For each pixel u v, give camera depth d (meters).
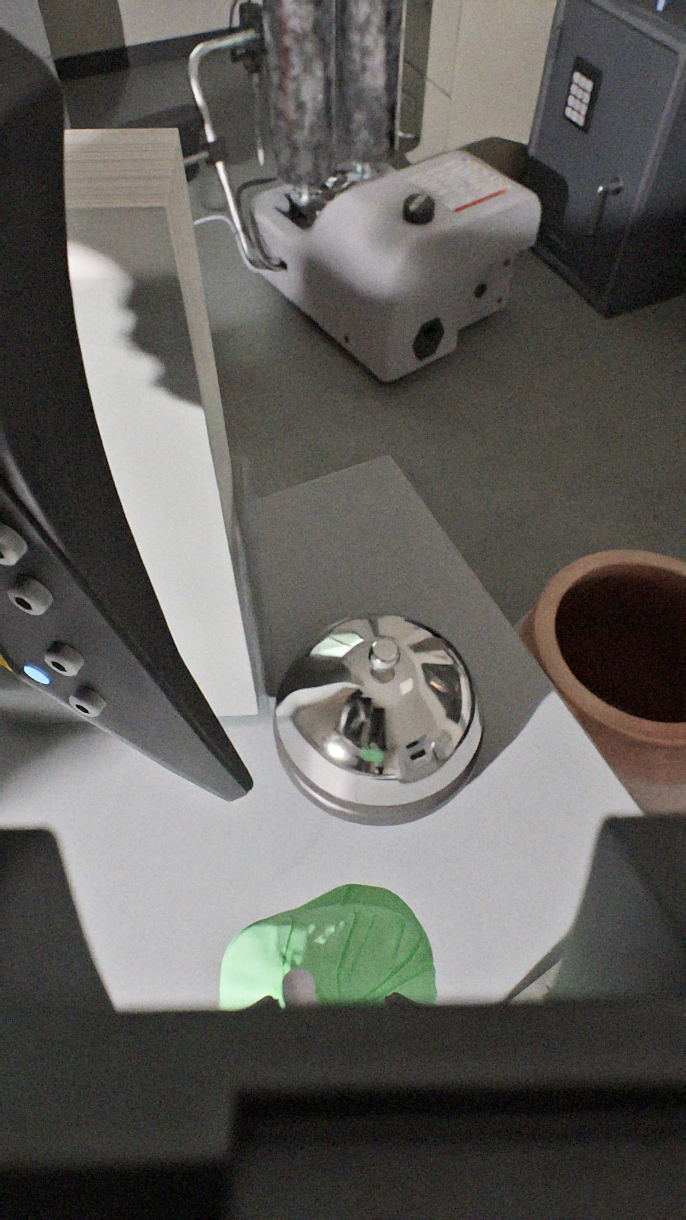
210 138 1.789
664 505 1.652
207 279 2.129
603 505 1.653
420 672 0.277
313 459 1.734
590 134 1.849
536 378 1.889
